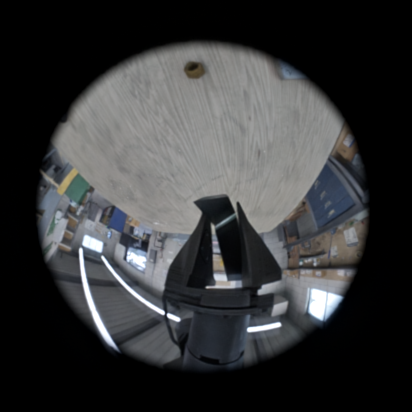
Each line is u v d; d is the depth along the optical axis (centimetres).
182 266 5.7
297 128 5.6
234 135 11.7
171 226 59.5
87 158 10.6
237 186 22.3
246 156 14.8
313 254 77.4
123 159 15.7
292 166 12.8
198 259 6.4
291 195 20.8
